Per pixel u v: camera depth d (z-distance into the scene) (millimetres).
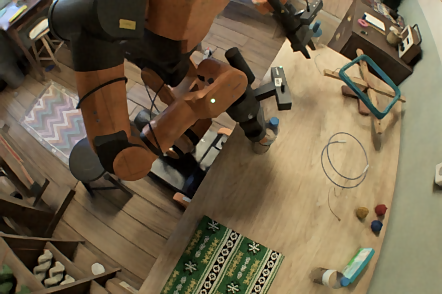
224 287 612
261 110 624
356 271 593
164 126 440
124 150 381
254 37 2175
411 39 892
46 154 1460
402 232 635
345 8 2789
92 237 1296
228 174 756
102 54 291
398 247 614
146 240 1347
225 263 642
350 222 734
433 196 560
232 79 432
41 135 1507
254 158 789
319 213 737
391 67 1054
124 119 379
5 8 1129
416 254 512
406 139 861
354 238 712
